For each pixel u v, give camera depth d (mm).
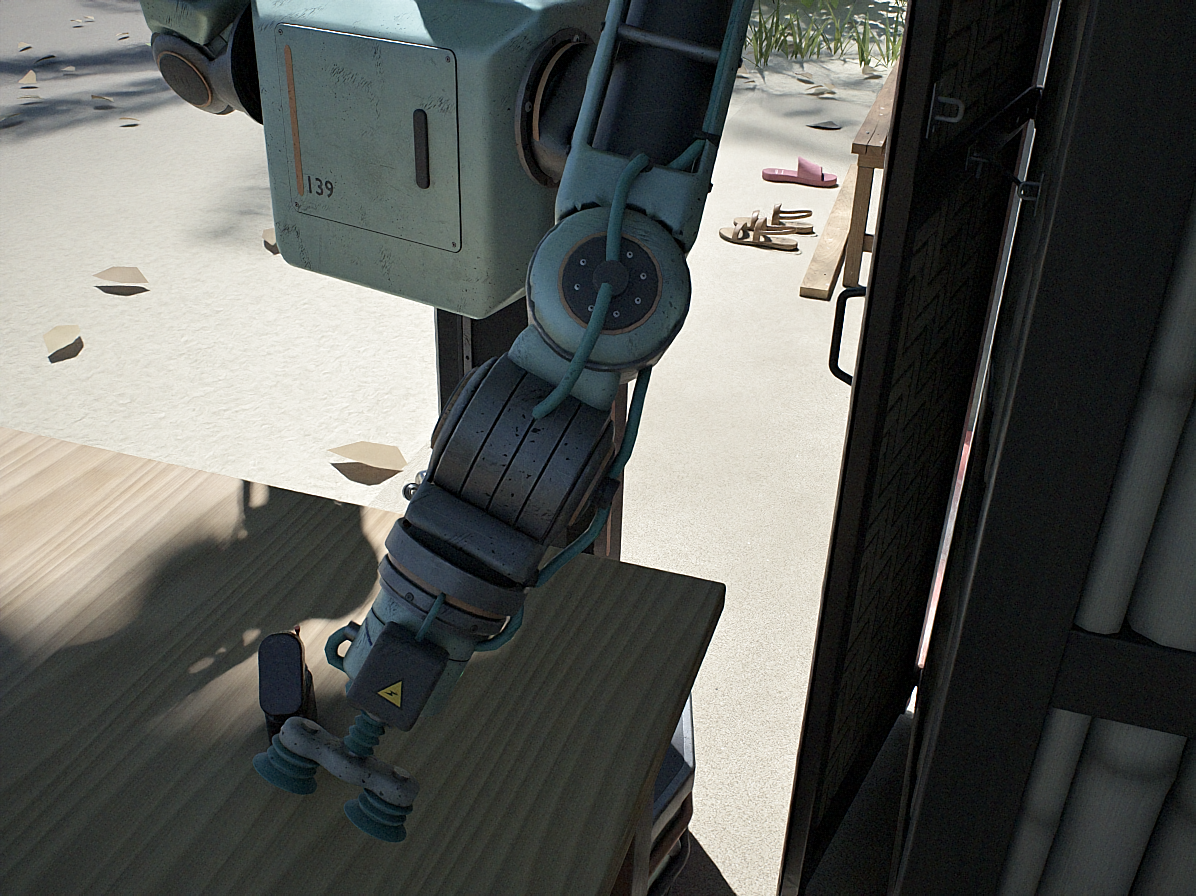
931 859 1212
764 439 2687
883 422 1203
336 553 890
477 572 525
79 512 928
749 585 2207
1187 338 895
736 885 1612
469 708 748
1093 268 888
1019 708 1092
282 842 651
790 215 4037
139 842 648
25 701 741
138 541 896
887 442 1311
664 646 806
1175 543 984
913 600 1748
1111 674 1045
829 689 1352
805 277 3471
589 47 977
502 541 529
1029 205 1363
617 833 663
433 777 696
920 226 1175
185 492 957
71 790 679
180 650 789
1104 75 824
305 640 801
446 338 1361
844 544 1258
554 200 1023
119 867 632
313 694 720
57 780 685
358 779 547
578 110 959
